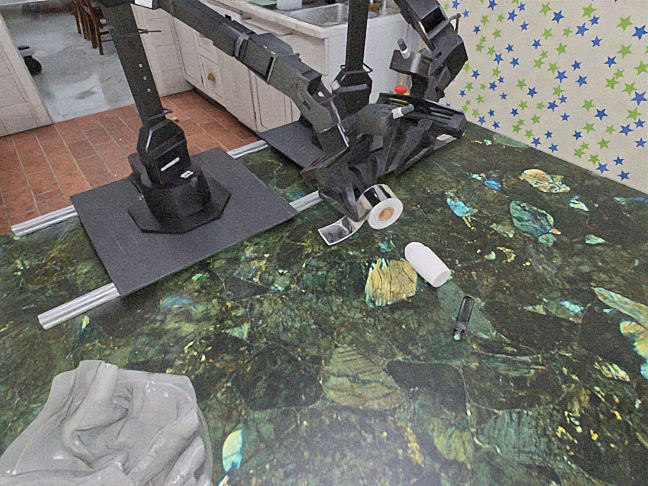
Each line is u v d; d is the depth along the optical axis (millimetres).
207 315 679
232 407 558
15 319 675
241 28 565
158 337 646
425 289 720
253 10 2156
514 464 500
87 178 2545
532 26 986
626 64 869
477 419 543
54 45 4773
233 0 2314
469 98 1207
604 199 925
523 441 521
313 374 595
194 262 742
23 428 537
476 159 1066
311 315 678
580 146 1014
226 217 840
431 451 512
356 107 1031
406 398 566
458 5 1113
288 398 567
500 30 1051
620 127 927
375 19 1951
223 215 845
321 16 2190
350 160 634
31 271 761
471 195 940
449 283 731
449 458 506
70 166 2658
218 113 3278
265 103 2557
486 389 575
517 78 1068
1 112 2917
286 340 640
